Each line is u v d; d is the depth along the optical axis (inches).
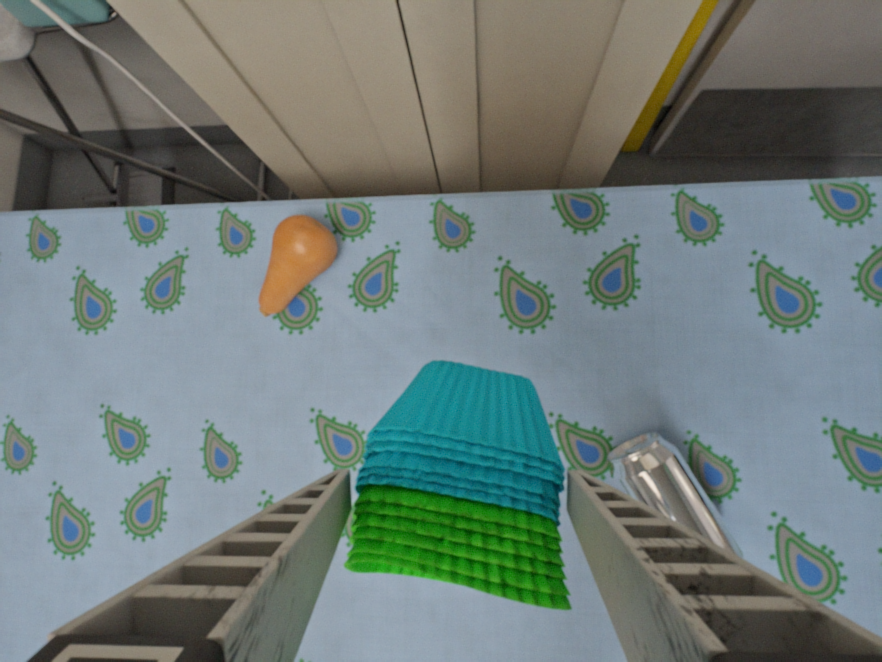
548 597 4.73
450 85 20.68
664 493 15.16
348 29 17.62
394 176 30.43
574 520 5.37
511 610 17.70
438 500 5.07
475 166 28.09
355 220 20.46
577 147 25.55
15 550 20.56
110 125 55.46
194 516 19.73
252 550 3.92
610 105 21.74
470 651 17.71
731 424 17.54
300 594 3.95
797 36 33.75
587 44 18.39
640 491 15.51
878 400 17.02
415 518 4.93
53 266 22.11
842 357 17.34
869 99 39.89
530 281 19.16
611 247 18.92
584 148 25.63
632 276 18.67
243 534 4.01
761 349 17.73
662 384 18.02
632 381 18.18
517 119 23.61
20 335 21.87
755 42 34.57
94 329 21.42
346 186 32.19
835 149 47.77
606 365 18.37
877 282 17.51
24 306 22.04
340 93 21.97
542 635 17.46
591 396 18.30
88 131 56.92
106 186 55.73
